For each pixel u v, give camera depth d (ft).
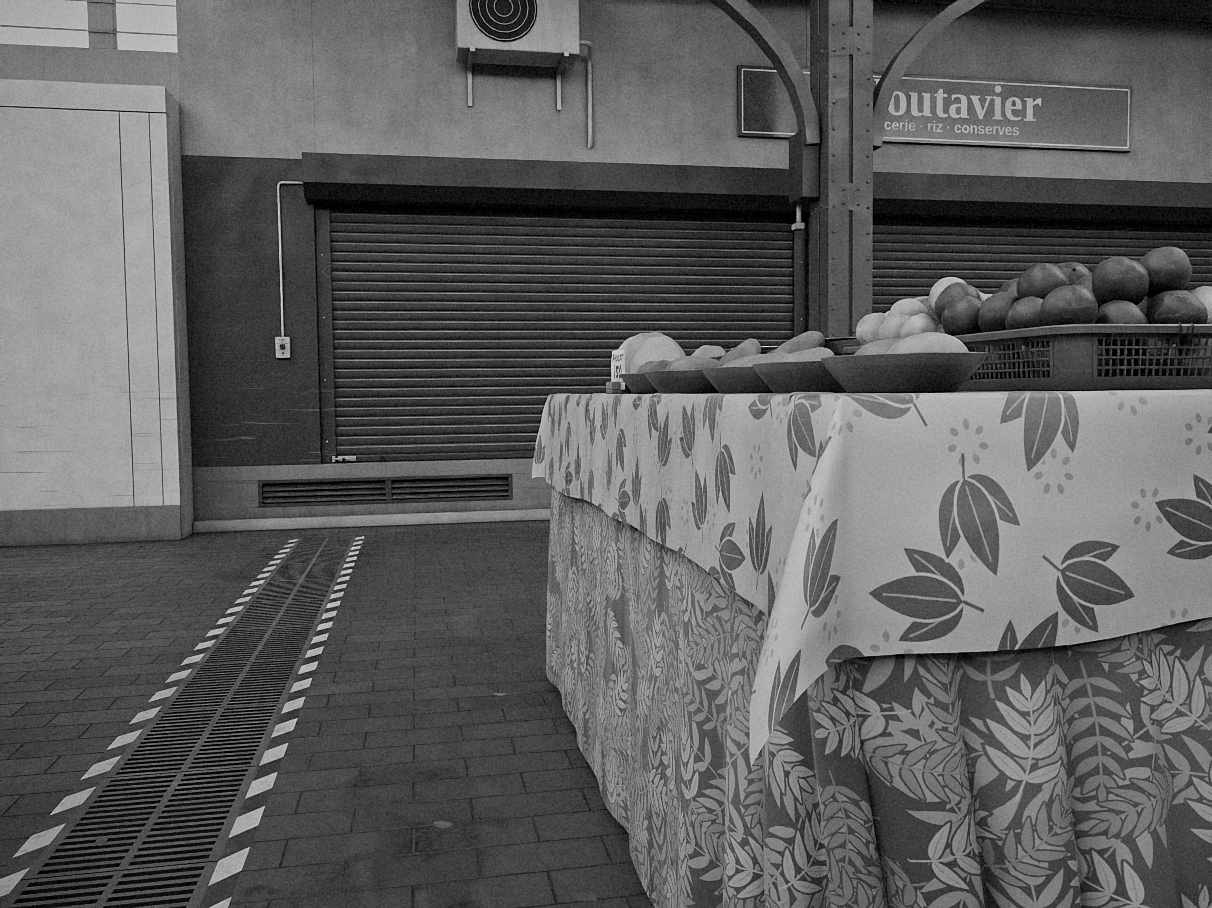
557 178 22.007
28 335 19.627
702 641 4.623
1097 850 3.343
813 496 3.052
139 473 20.160
